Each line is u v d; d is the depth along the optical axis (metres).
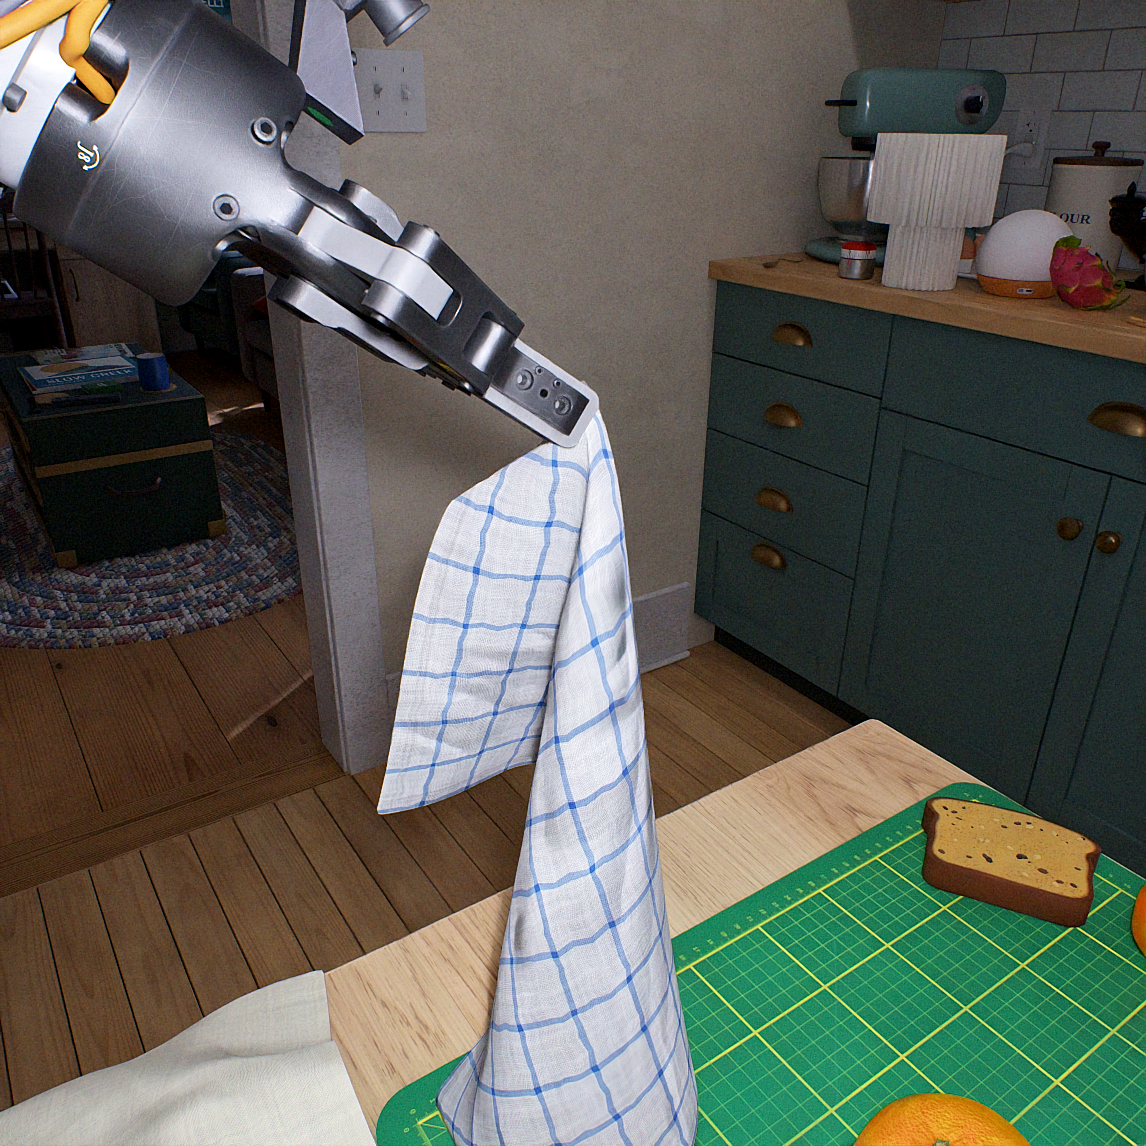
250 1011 0.485
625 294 1.842
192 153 0.235
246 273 3.833
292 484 1.708
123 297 4.438
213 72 0.236
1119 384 1.339
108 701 2.090
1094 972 0.511
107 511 2.672
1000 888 0.546
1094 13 1.805
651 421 1.995
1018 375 1.460
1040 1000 0.494
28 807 1.767
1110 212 1.574
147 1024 1.348
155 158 0.233
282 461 3.538
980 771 1.693
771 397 1.903
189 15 0.237
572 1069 0.362
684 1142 0.394
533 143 1.622
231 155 0.238
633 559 2.110
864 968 0.512
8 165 0.238
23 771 1.864
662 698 2.125
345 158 1.457
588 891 0.353
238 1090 0.379
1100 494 1.398
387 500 1.710
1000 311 1.435
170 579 2.635
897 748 0.698
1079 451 1.409
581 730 0.345
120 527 2.707
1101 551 1.388
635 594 2.153
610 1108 0.368
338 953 1.467
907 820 0.621
